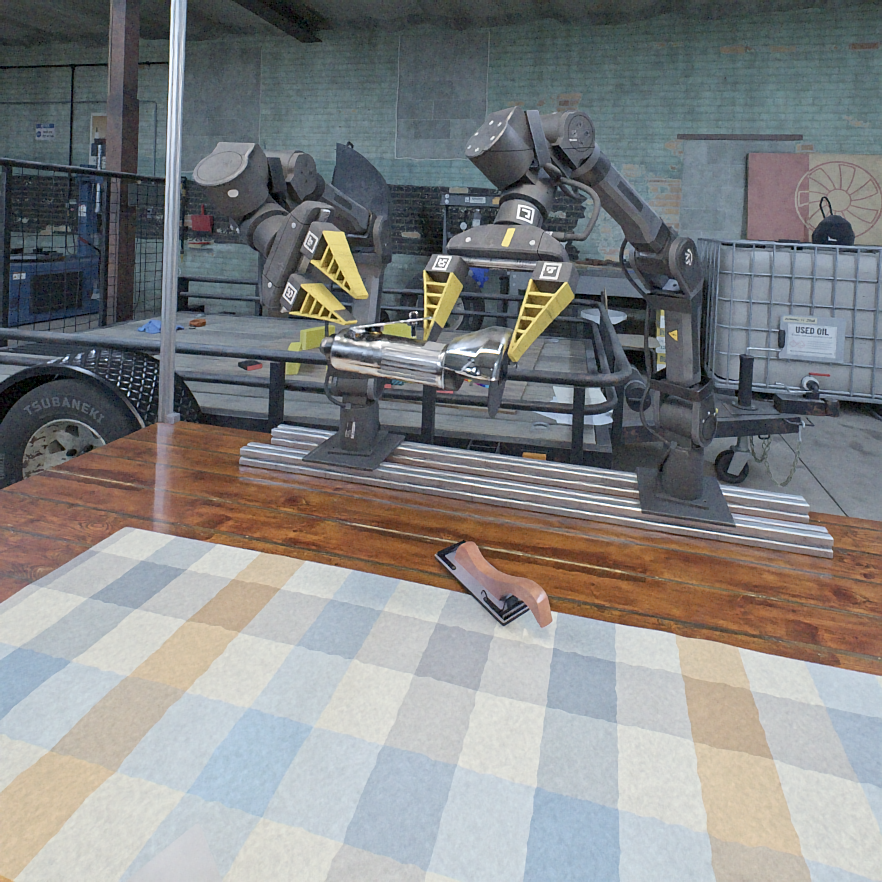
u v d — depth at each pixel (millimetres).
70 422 1669
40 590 581
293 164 616
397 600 591
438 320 488
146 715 440
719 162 4425
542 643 539
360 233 864
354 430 884
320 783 394
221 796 385
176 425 1053
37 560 636
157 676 479
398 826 369
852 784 412
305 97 5258
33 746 415
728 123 4406
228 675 486
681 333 761
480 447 1611
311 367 2327
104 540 675
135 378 1652
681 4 4398
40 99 5992
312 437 966
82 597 573
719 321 3504
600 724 452
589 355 2809
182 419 1691
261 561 647
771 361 3342
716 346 3544
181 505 768
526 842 362
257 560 649
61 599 569
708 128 4441
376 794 388
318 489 830
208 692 467
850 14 4203
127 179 3137
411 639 537
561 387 2225
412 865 349
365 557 668
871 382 3226
